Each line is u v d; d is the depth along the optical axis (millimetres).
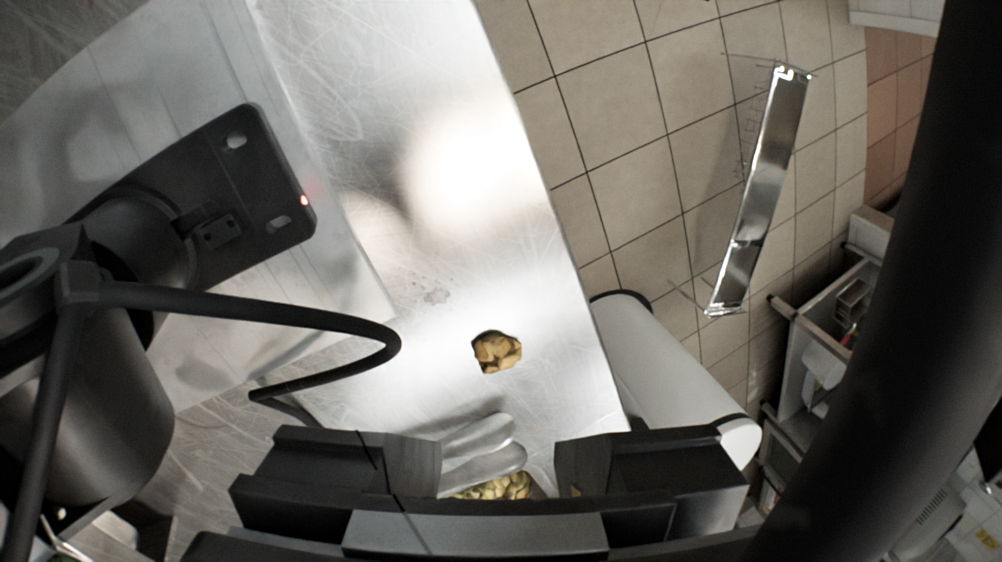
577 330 313
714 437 82
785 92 1057
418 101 206
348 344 260
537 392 332
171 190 166
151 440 101
